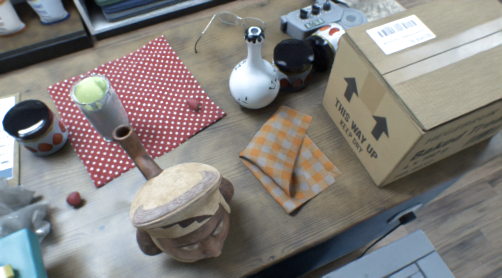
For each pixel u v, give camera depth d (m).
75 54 2.056
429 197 0.971
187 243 0.497
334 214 0.639
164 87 0.788
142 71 0.810
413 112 0.495
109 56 0.837
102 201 0.652
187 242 0.496
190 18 2.211
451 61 0.543
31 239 0.523
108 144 0.713
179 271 0.589
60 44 1.980
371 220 0.847
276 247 0.609
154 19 2.153
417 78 0.526
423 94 0.511
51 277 0.583
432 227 1.531
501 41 0.565
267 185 0.655
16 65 1.972
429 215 1.559
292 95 0.777
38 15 1.994
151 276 0.584
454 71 0.533
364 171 0.683
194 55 0.838
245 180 0.674
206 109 0.757
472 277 1.425
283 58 0.717
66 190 0.663
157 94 0.774
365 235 1.093
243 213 0.640
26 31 1.928
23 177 0.676
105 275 0.585
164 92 0.779
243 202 0.651
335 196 0.657
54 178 0.675
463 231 1.522
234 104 0.765
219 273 0.587
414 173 0.680
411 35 0.572
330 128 0.733
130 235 0.620
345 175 0.679
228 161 0.694
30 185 0.668
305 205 0.648
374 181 0.668
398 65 0.539
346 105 0.661
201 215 0.494
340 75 0.640
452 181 0.891
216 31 0.879
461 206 1.580
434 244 1.494
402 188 0.664
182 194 0.469
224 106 0.762
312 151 0.704
